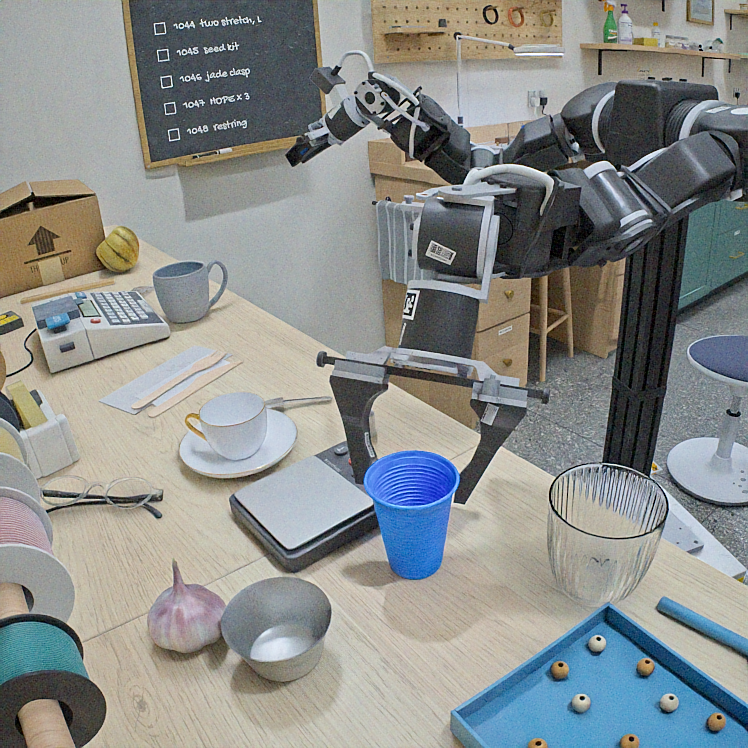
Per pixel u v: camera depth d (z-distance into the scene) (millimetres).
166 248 1906
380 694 382
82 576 487
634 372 900
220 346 892
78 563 501
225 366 825
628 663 373
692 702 338
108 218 1759
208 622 406
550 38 2551
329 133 966
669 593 435
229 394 651
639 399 912
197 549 516
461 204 454
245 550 514
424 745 346
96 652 414
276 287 2202
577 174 537
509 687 366
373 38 2060
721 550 1016
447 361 459
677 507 1134
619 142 787
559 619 427
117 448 664
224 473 603
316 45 1948
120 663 406
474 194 450
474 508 546
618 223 528
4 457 291
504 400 450
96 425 711
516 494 559
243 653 401
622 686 357
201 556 508
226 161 1928
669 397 2392
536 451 2142
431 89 2311
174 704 376
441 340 446
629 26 2708
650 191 590
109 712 368
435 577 475
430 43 2194
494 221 451
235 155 1854
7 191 1374
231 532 535
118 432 695
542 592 452
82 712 188
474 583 466
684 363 2636
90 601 461
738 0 3522
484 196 457
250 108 1897
